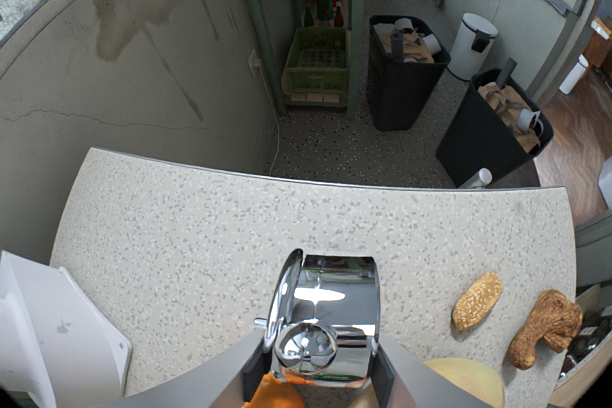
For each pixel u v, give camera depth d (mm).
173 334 97
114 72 287
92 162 192
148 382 67
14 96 117
